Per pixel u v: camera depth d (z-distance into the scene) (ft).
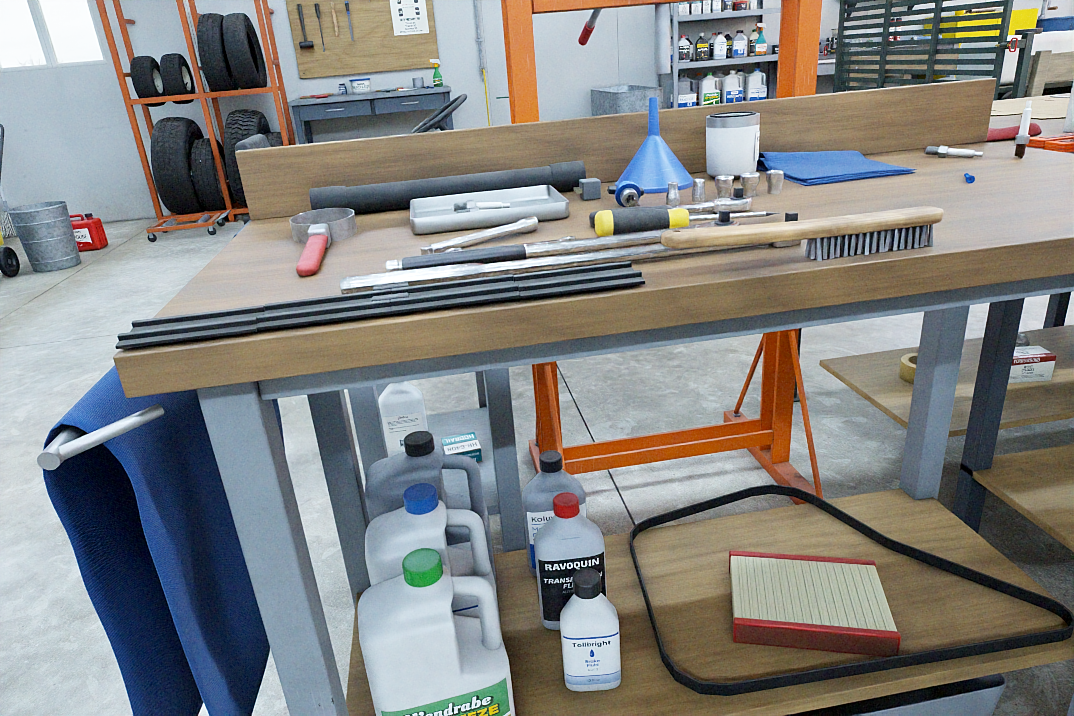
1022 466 4.934
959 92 3.803
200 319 2.025
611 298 2.024
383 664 2.740
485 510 3.998
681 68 20.598
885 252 2.178
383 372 2.177
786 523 4.398
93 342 11.178
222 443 2.148
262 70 19.485
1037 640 3.390
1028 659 3.364
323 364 1.967
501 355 2.215
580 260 2.241
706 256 2.293
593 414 7.660
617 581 4.041
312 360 1.957
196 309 2.200
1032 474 4.839
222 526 2.648
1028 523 5.468
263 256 2.781
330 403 3.665
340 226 2.903
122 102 20.077
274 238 3.073
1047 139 4.113
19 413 8.884
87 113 20.047
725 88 21.274
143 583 2.334
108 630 2.172
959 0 22.567
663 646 3.579
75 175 20.587
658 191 3.326
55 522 6.552
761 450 6.478
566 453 6.174
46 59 19.556
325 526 6.160
